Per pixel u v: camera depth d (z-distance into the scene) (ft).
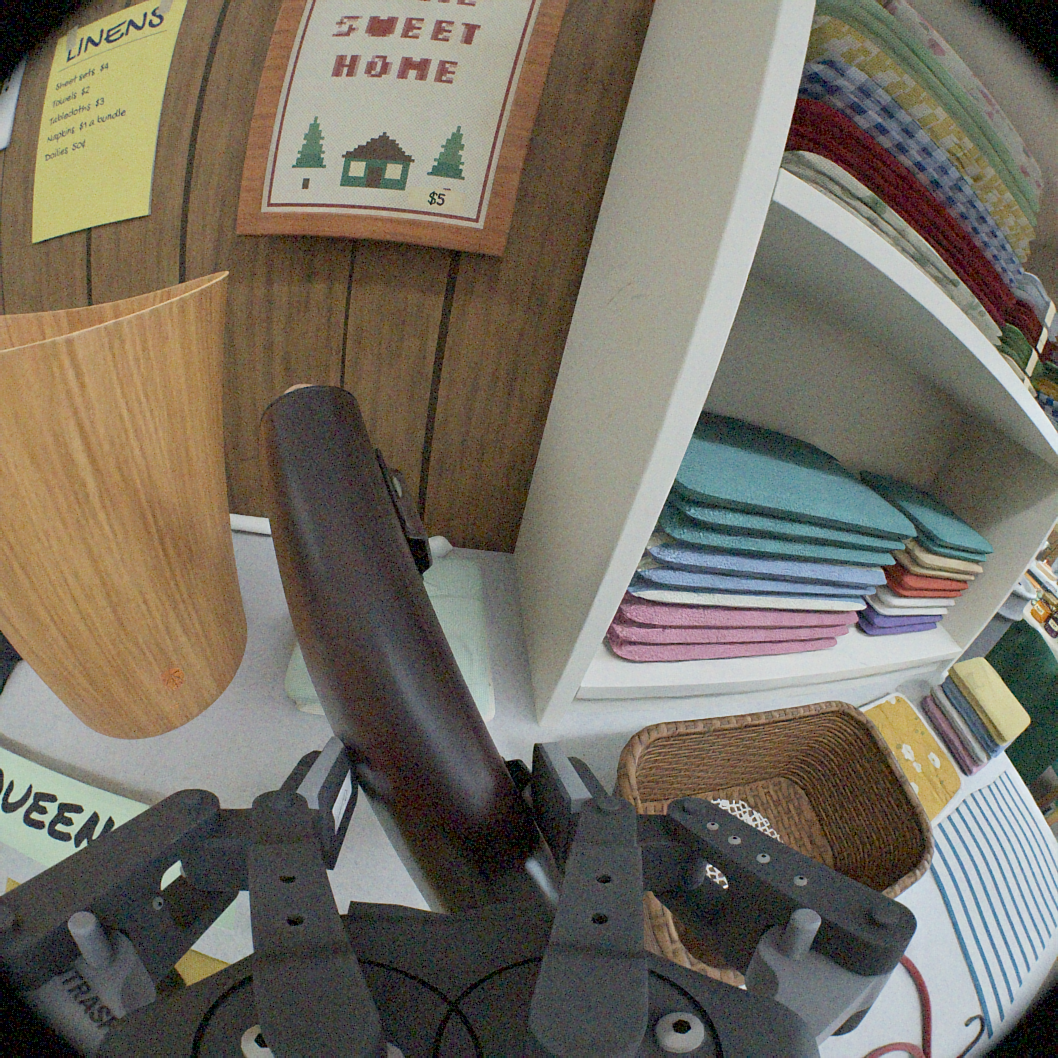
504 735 1.115
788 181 0.448
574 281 1.277
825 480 1.101
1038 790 3.188
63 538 0.443
